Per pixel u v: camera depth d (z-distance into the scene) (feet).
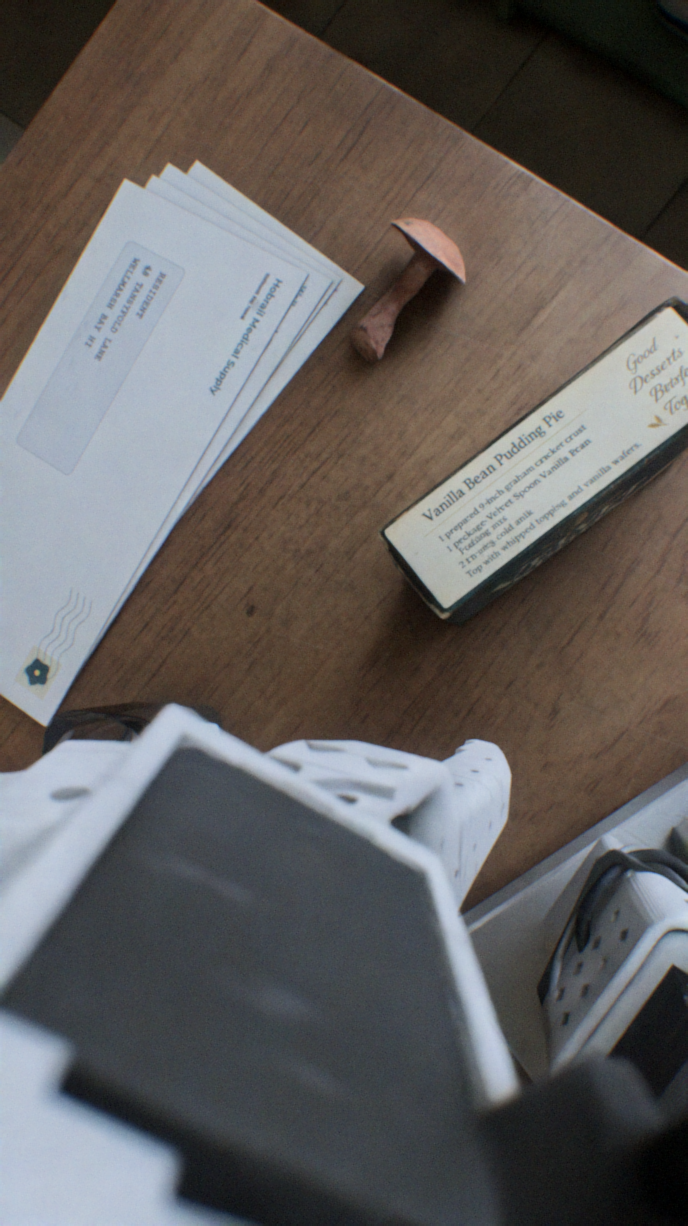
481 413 0.892
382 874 0.166
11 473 0.997
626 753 0.848
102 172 1.003
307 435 0.935
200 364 0.946
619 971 0.465
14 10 3.888
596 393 0.589
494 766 0.427
